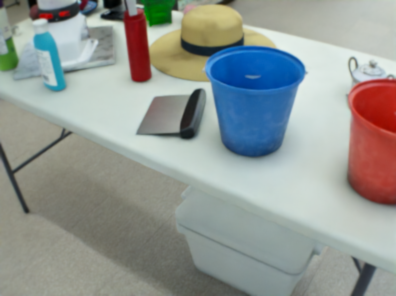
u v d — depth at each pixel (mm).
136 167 1889
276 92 639
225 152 770
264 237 1135
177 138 811
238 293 1346
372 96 668
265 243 1121
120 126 852
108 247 1520
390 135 536
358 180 647
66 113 902
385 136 542
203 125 843
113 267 1446
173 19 1352
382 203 641
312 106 889
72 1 1064
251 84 806
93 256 1487
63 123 903
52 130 2158
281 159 748
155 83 994
